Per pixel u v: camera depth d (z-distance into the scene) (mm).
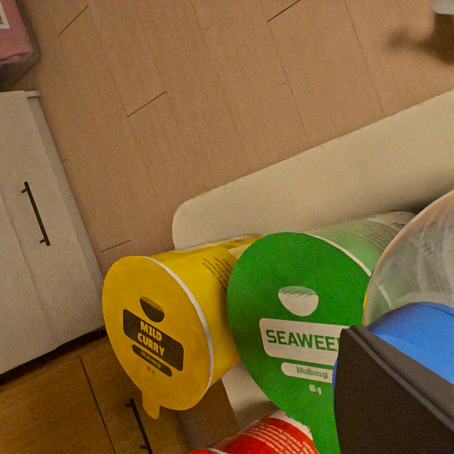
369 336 73
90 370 1640
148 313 358
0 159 1753
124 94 1621
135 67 1561
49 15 1761
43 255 1779
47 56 1825
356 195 361
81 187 1889
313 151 374
